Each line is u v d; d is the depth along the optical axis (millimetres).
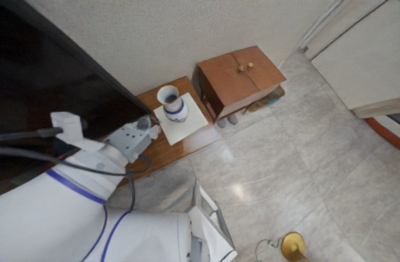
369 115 994
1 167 281
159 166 460
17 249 68
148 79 526
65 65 150
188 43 442
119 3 226
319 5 494
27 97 158
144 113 430
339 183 894
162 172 925
